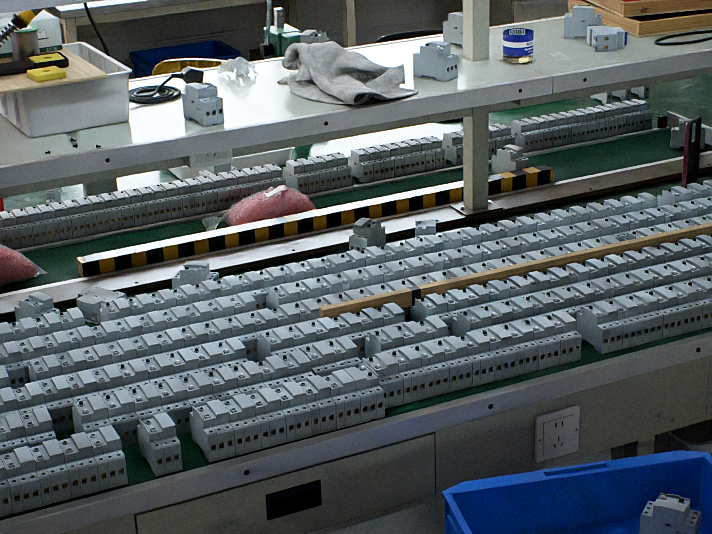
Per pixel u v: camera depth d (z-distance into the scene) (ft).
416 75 8.965
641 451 8.424
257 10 20.403
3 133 8.082
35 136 7.971
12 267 8.872
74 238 9.568
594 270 8.241
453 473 7.384
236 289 8.193
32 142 7.898
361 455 7.063
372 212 9.695
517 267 8.197
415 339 7.498
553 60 9.260
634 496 6.845
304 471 6.937
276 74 9.147
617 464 6.800
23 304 8.068
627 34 9.883
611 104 11.433
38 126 7.956
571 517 6.809
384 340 7.427
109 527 6.551
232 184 10.034
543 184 10.289
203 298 8.118
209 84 8.165
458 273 8.218
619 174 10.349
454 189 9.943
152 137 7.914
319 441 6.855
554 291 7.933
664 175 10.296
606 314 7.668
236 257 9.053
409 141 10.663
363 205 9.668
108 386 7.116
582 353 7.679
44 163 7.562
